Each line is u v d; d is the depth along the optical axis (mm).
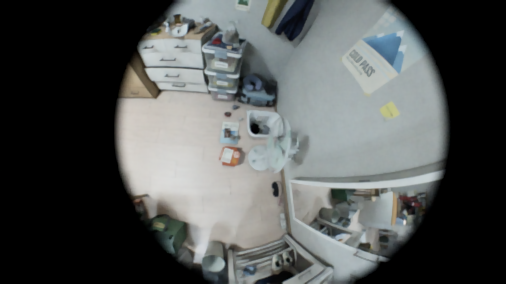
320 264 401
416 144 214
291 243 743
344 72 548
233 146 1106
